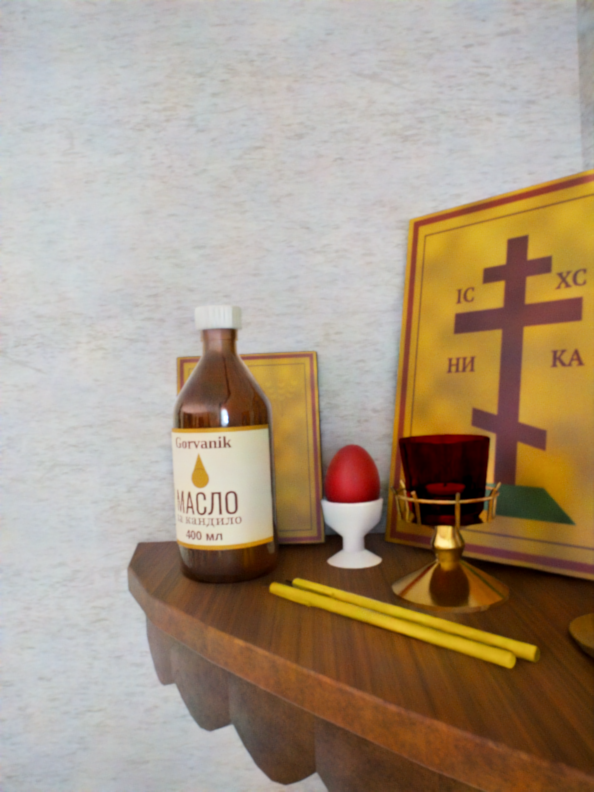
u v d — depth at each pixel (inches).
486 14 20.93
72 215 21.32
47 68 21.25
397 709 9.74
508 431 16.99
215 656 13.24
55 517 21.53
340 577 16.44
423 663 11.21
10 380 21.47
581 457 15.48
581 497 15.34
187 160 21.21
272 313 21.26
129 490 21.47
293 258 21.21
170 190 21.25
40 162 21.31
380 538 20.38
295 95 21.10
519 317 17.26
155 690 21.58
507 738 8.76
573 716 9.25
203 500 16.08
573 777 7.99
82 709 21.64
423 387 19.23
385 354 21.21
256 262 21.24
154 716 21.60
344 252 21.17
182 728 21.59
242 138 21.17
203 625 13.59
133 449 21.44
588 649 11.08
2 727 21.71
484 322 18.03
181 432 16.38
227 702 13.74
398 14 20.99
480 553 17.04
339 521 17.25
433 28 20.98
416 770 10.04
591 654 11.12
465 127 21.02
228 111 21.16
